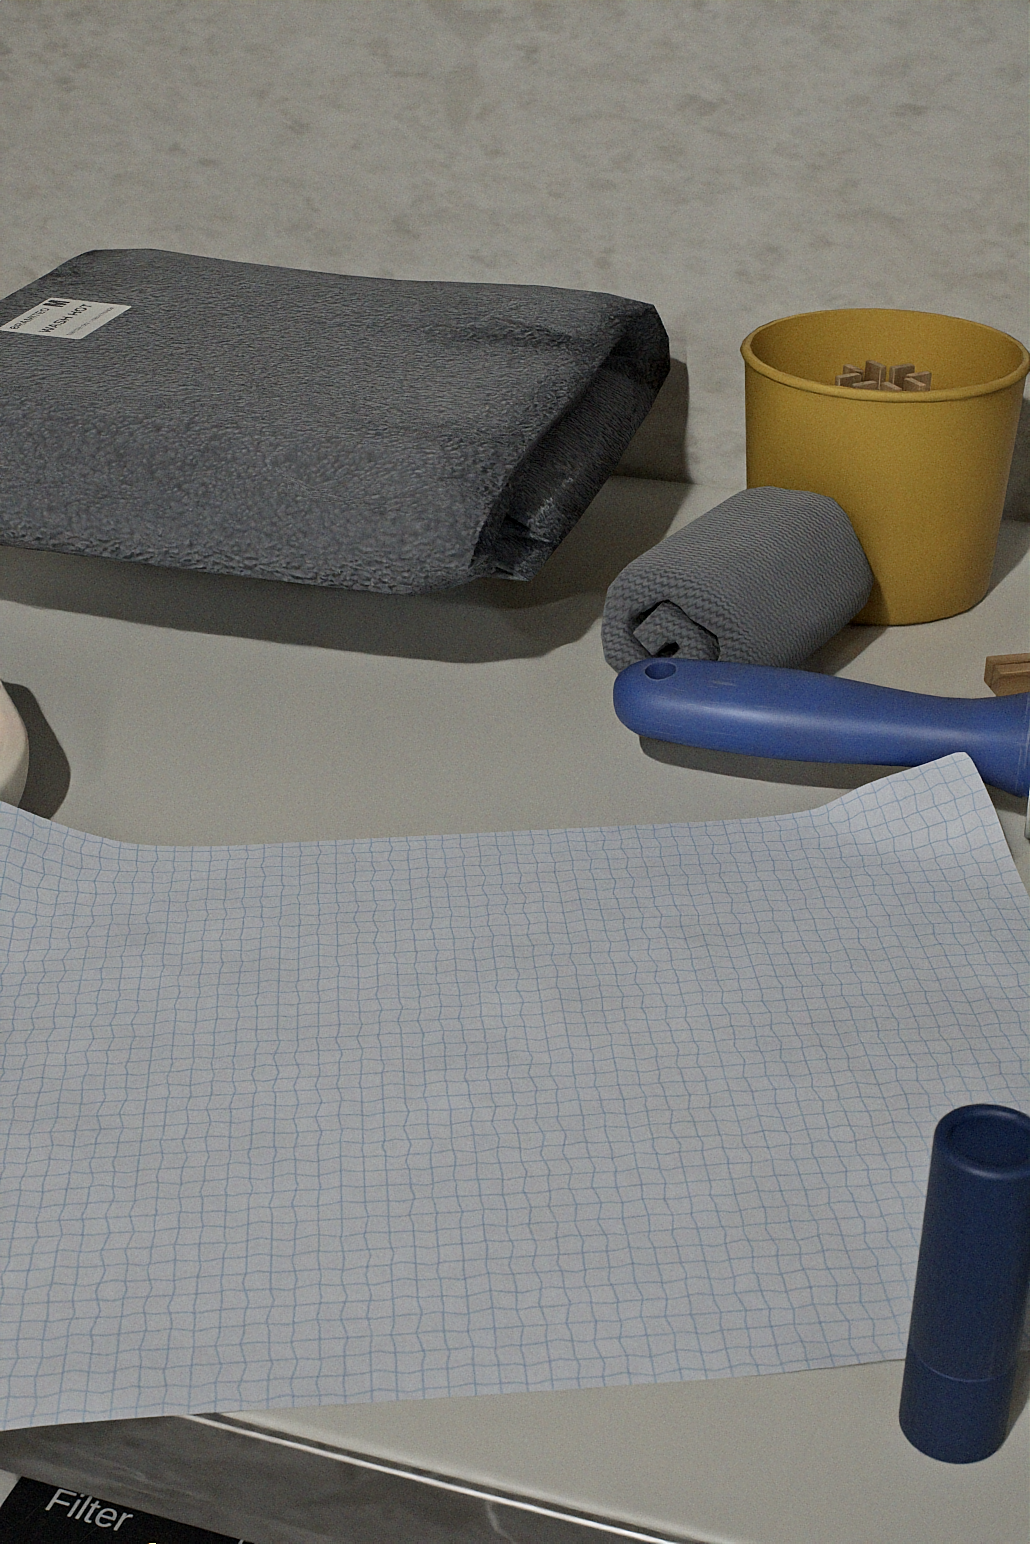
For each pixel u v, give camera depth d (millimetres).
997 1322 349
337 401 646
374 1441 374
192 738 619
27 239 859
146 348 692
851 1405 380
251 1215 428
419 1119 456
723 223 758
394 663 664
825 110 726
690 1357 391
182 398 648
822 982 501
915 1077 467
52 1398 383
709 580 590
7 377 665
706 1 721
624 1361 390
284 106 792
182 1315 402
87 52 809
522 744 614
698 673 574
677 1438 374
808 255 753
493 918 528
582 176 767
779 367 716
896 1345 392
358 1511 376
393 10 760
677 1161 442
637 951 514
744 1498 361
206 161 814
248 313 720
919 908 530
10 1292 408
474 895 538
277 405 642
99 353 688
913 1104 459
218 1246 420
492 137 771
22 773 561
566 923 526
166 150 818
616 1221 426
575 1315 401
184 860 555
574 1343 395
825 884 541
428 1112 458
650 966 508
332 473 612
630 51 738
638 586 602
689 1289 407
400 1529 375
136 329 709
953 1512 358
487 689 647
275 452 620
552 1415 379
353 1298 406
